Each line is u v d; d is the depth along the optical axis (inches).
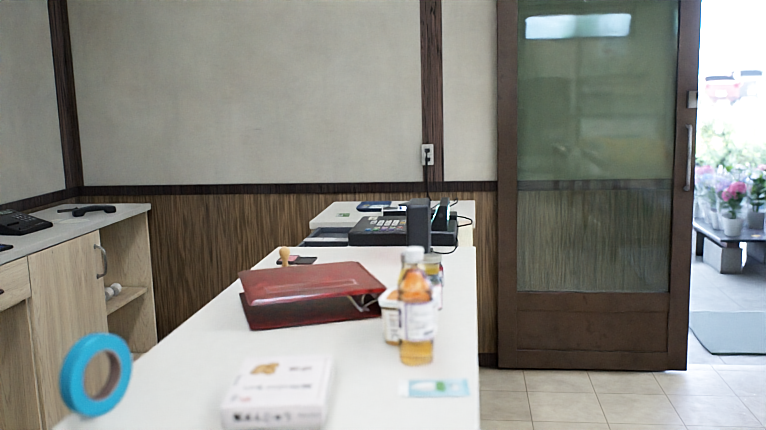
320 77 136.41
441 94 134.06
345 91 136.27
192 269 145.80
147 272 139.95
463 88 133.56
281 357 49.76
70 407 44.20
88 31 140.37
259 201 141.80
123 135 142.95
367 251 90.89
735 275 203.25
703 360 141.47
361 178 138.61
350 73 135.61
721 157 306.48
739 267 204.41
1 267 94.78
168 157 142.57
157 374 52.23
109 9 139.16
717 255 207.35
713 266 210.90
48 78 136.13
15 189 126.09
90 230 116.67
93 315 117.53
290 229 141.97
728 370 136.20
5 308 97.87
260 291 63.76
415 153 136.58
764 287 190.57
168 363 54.34
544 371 138.16
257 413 42.12
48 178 135.89
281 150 139.60
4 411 104.41
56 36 138.58
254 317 64.11
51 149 136.92
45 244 104.40
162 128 141.76
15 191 126.08
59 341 107.87
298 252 91.44
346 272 69.62
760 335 153.83
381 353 55.17
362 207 125.44
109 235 139.65
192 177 142.65
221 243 144.16
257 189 141.21
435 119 134.94
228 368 53.00
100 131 143.39
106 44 140.36
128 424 44.31
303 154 139.21
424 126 135.40
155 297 147.77
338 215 118.25
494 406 123.56
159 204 144.39
